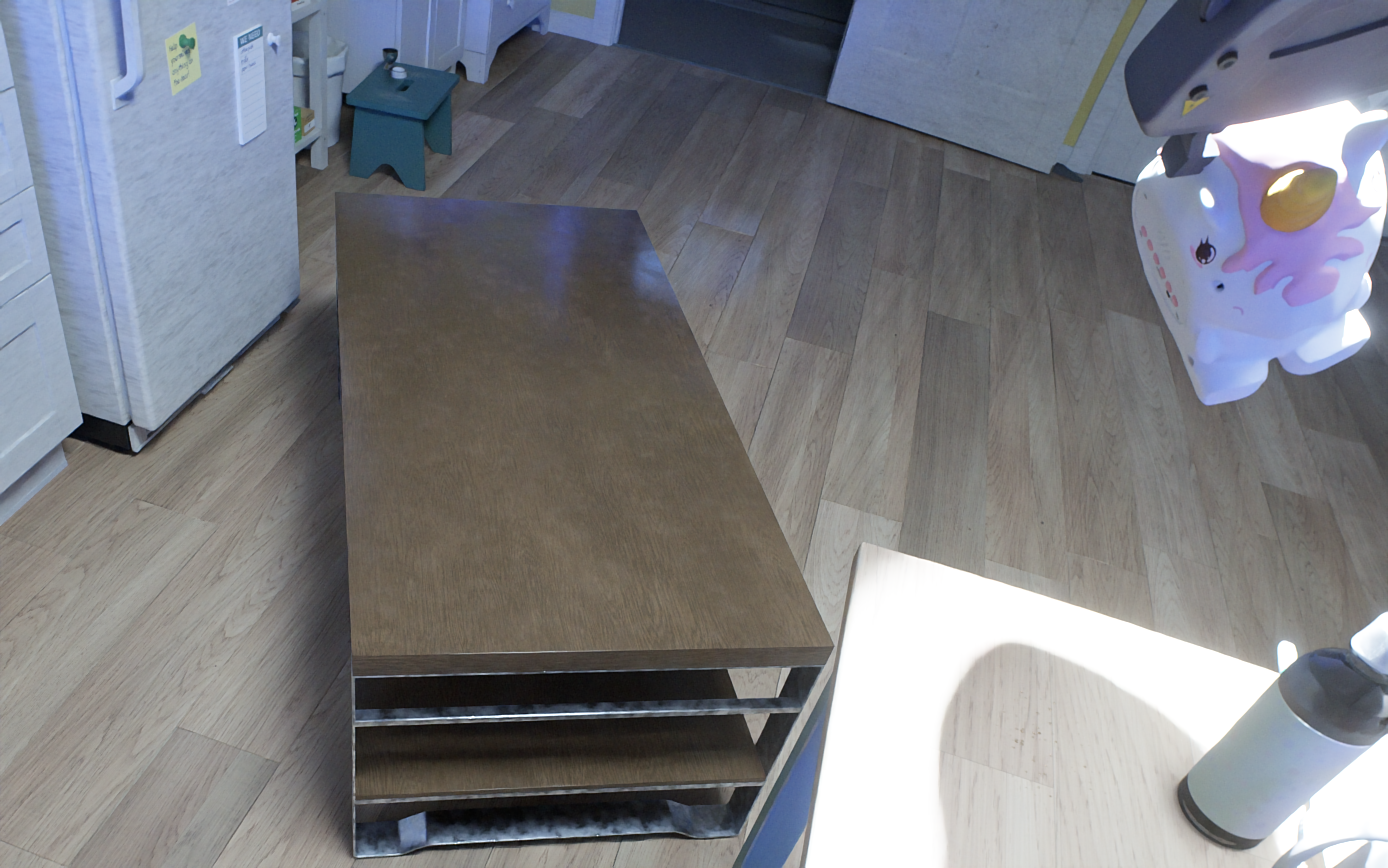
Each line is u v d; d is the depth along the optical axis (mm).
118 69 1513
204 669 1701
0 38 1407
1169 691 654
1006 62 3642
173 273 1841
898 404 2540
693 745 1508
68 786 1520
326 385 2290
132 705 1633
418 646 1191
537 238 1922
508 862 1526
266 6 1826
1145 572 2209
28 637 1700
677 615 1281
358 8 3029
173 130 1698
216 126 1813
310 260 2655
